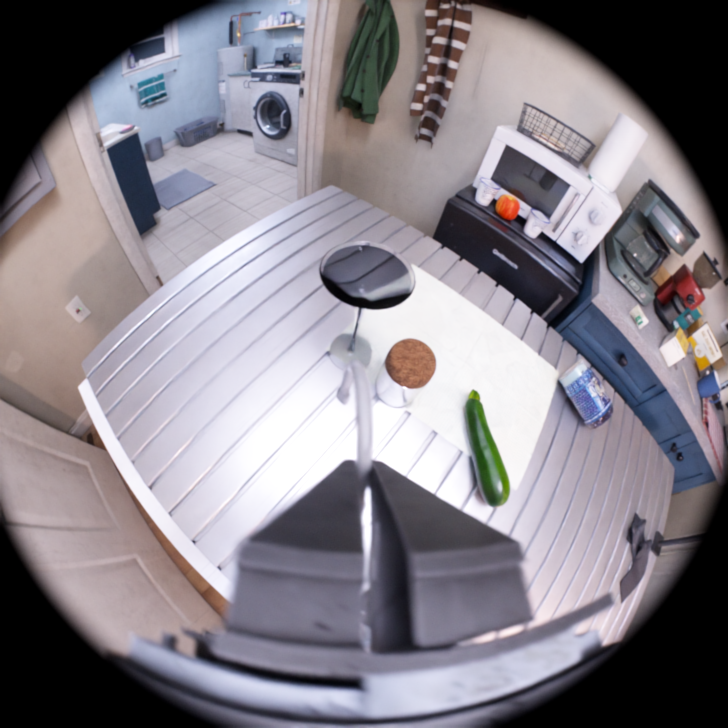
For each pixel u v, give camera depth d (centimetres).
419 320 55.5
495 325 57.9
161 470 36.7
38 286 51.7
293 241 61.7
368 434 12.5
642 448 48.7
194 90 204.5
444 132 99.0
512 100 68.3
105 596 37.2
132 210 145.9
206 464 38.6
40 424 56.4
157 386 42.7
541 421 48.8
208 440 40.3
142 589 54.2
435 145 107.1
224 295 52.7
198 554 32.2
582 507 41.2
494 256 77.2
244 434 42.2
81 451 76.4
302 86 92.4
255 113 187.7
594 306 61.6
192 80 189.6
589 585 32.9
